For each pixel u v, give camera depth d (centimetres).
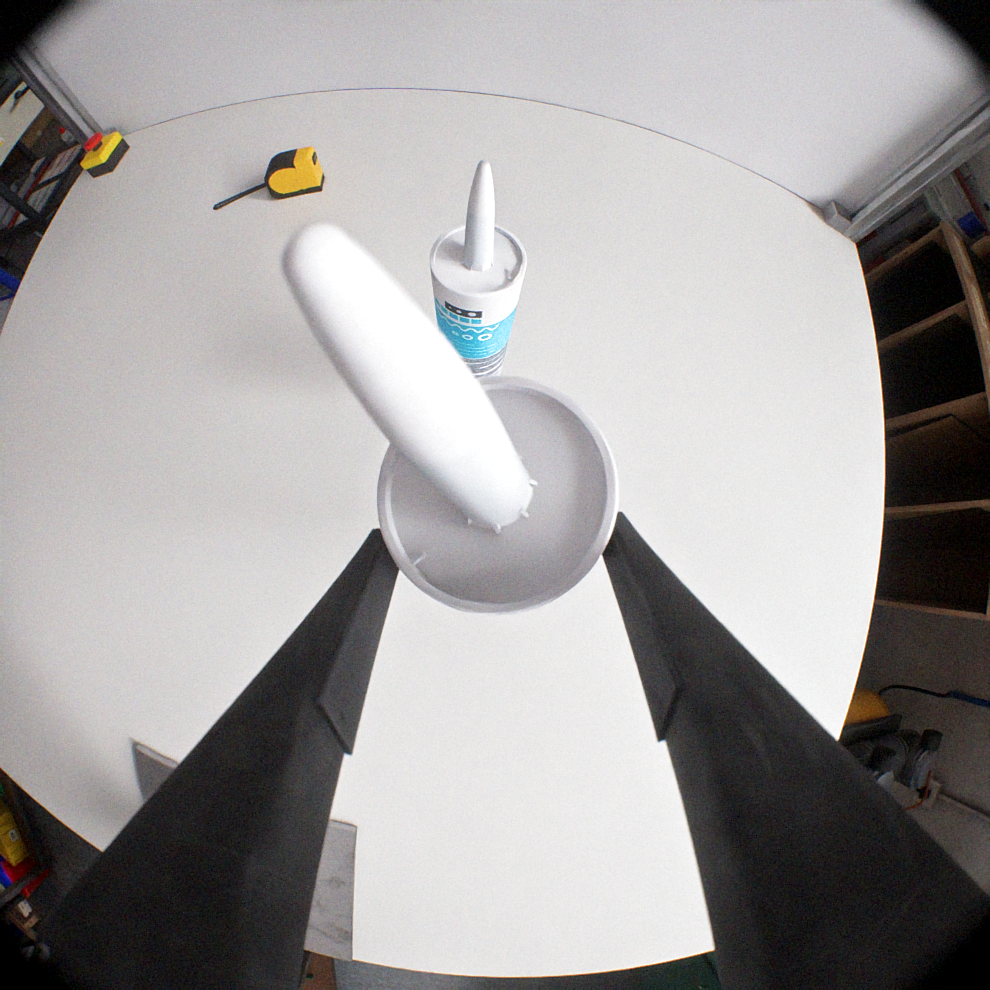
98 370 38.9
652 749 40.2
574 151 44.8
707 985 56.8
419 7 28.9
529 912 37.6
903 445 78.5
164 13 18.6
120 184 40.6
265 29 28.7
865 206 40.8
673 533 41.9
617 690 40.4
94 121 33.8
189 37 25.4
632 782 39.8
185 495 38.9
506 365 42.0
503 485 6.5
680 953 37.8
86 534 37.5
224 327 40.4
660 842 39.3
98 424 38.5
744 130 39.8
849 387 45.1
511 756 39.3
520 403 9.2
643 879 38.8
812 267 46.3
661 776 40.0
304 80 40.8
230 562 38.8
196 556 38.6
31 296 38.3
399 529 9.1
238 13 24.2
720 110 37.9
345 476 40.2
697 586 41.7
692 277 44.3
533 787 39.1
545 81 41.2
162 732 36.5
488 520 8.0
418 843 37.8
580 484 8.7
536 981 103.3
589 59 35.7
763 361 44.2
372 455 40.5
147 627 37.5
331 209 42.1
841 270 46.9
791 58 23.9
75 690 35.6
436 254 20.1
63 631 36.1
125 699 36.4
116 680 36.5
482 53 37.1
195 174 41.5
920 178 27.4
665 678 5.4
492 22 31.4
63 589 36.6
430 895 37.2
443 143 43.8
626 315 43.2
